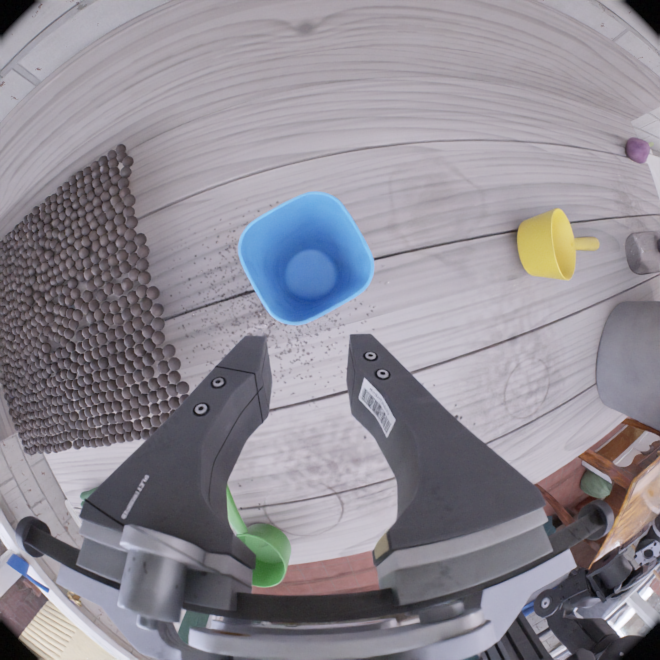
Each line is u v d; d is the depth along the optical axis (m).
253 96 0.215
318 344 0.247
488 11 0.112
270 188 0.233
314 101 0.225
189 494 0.051
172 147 0.222
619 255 0.253
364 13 0.129
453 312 0.249
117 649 0.310
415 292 0.246
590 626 0.123
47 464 0.527
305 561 0.270
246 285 0.240
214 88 0.185
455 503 0.051
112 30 0.079
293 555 0.268
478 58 0.183
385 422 0.084
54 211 0.170
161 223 0.230
